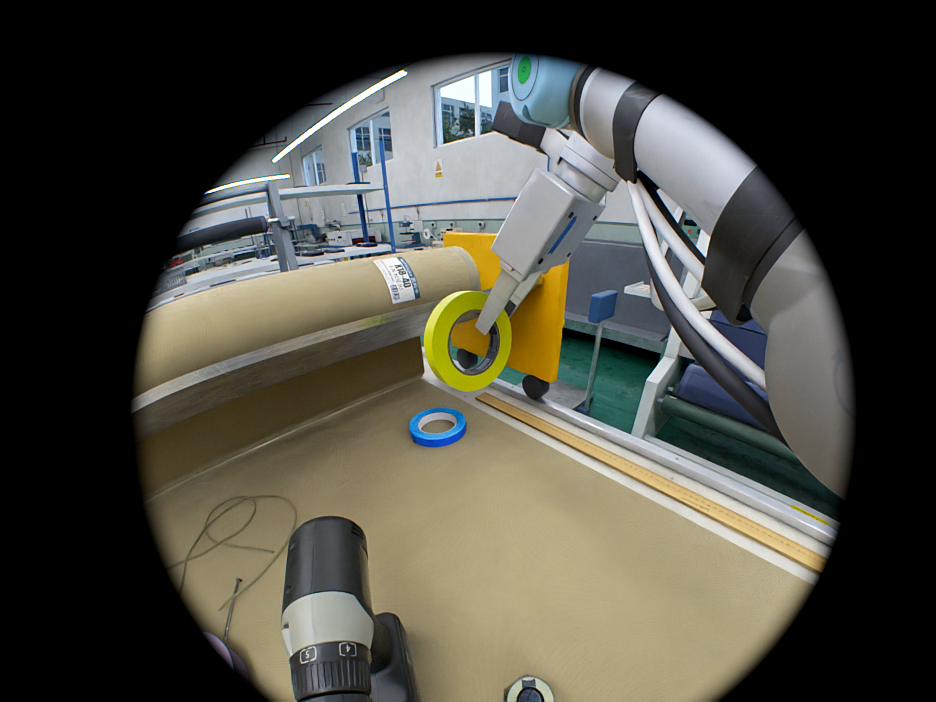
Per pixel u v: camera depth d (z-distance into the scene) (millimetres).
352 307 421
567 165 268
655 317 2963
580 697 282
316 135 6539
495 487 529
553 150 276
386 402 767
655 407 1597
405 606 365
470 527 463
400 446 624
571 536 448
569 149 259
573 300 3511
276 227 1550
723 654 299
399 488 530
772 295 82
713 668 288
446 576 399
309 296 383
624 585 383
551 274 574
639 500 500
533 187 256
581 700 280
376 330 409
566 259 382
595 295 1711
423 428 674
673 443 1962
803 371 73
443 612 360
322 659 151
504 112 237
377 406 752
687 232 2402
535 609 362
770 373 88
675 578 386
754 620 325
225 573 385
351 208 6713
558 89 132
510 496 512
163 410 278
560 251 335
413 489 527
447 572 404
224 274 1714
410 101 4270
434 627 345
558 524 465
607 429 637
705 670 288
